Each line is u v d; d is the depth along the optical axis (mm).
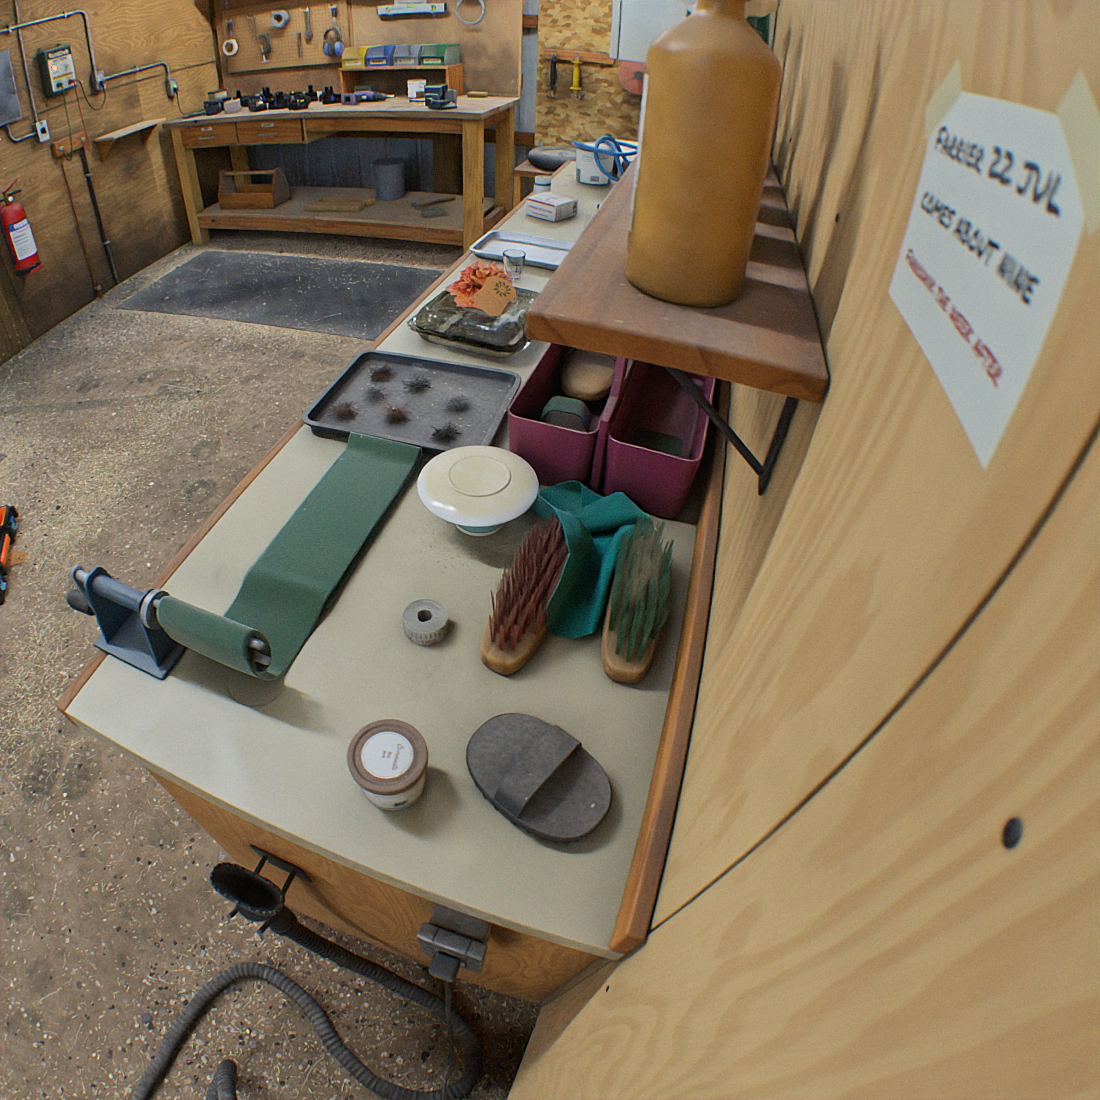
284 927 803
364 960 991
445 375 1052
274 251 3836
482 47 3138
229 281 3505
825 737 220
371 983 1091
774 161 772
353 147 4036
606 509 783
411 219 3492
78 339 3100
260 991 1065
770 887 219
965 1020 76
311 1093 918
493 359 1098
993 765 107
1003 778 101
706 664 555
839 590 252
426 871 505
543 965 691
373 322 3029
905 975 106
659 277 384
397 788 503
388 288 3322
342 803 549
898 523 202
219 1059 951
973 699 125
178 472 2234
